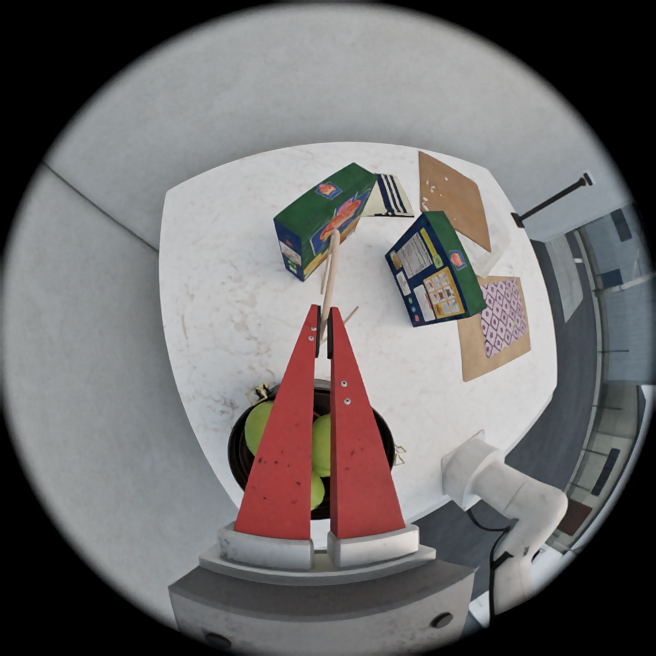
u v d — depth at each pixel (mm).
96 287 273
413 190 325
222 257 277
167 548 162
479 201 348
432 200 324
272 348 277
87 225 186
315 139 390
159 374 545
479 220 339
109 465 179
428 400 297
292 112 271
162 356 591
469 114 216
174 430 522
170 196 270
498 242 348
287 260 243
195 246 272
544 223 941
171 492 345
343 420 66
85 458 114
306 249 191
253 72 113
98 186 148
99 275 282
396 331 297
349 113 298
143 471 286
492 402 314
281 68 120
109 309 333
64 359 141
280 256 286
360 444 60
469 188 349
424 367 299
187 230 272
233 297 275
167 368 606
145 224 431
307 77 161
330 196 164
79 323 205
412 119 307
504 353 323
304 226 160
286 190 295
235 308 274
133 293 458
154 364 530
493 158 396
